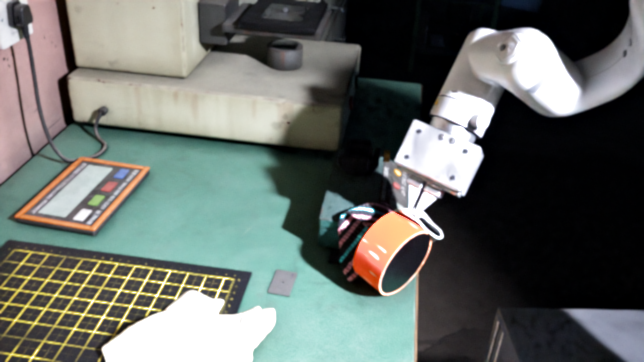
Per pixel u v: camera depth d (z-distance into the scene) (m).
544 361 0.896
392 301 0.831
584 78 0.778
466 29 4.040
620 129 3.193
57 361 0.713
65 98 1.216
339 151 1.059
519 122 3.204
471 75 0.796
